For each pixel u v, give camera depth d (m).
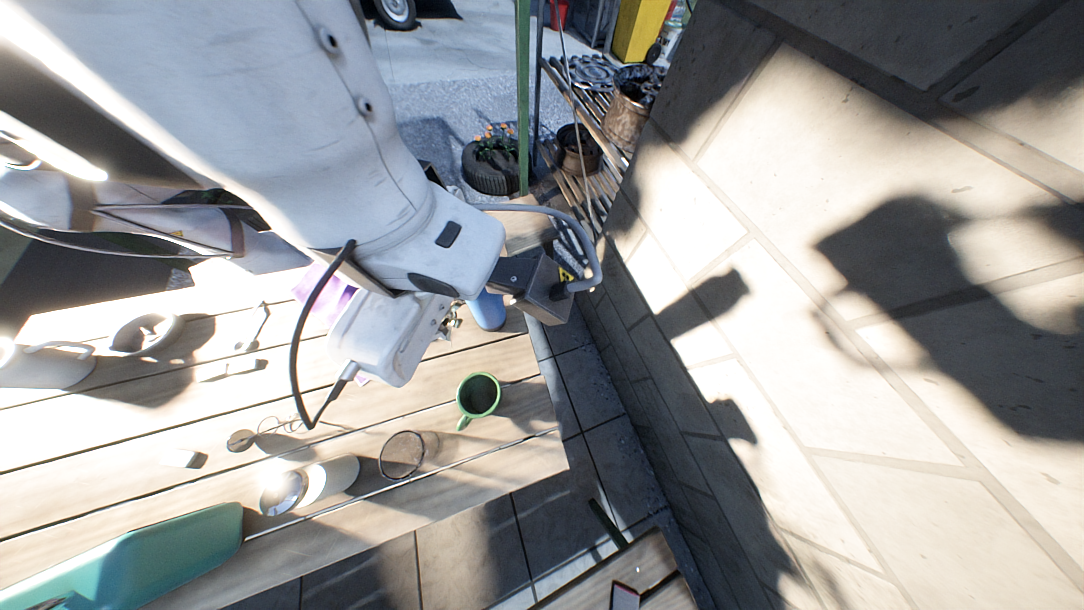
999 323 0.243
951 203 0.250
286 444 0.456
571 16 3.455
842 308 0.351
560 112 2.461
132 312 0.543
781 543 0.561
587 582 0.614
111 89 0.063
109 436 0.440
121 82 0.061
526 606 0.885
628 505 1.042
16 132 0.082
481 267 0.153
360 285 0.155
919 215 0.270
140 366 0.496
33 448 0.425
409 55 2.753
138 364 0.497
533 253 1.617
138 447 0.437
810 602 0.532
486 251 0.157
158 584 0.292
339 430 0.472
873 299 0.320
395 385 0.204
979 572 0.300
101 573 0.268
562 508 1.020
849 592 0.451
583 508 1.025
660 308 0.737
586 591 0.607
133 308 0.547
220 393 0.484
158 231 0.455
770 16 0.338
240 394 0.486
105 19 0.053
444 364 0.544
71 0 0.050
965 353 0.266
